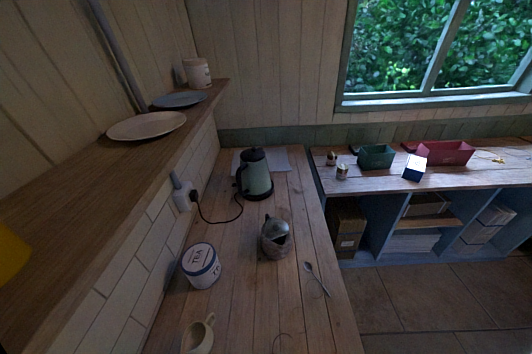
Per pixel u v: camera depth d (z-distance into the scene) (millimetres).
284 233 675
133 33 571
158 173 319
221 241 787
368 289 1423
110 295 438
